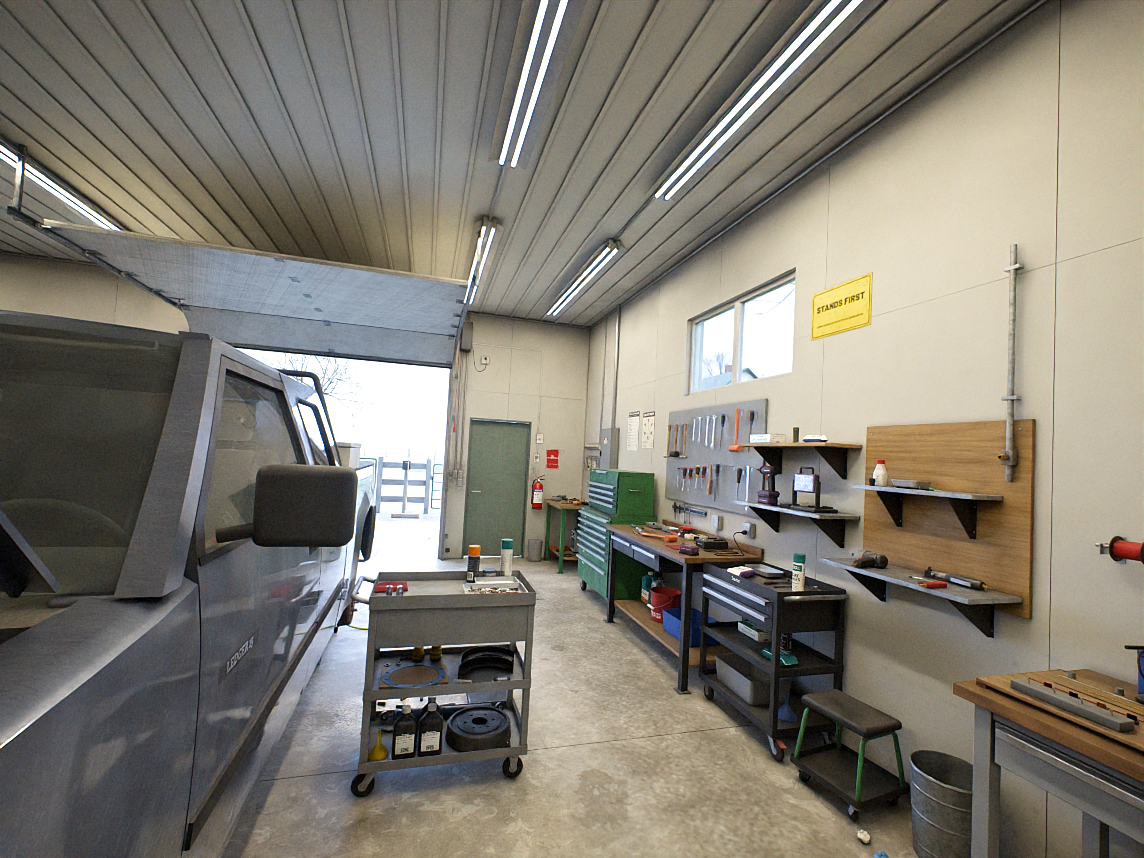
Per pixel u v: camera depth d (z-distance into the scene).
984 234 2.283
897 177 2.739
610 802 2.307
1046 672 1.714
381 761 2.244
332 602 2.372
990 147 2.282
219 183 4.053
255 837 1.995
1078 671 1.803
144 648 0.758
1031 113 2.130
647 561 4.085
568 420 7.772
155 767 0.794
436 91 2.875
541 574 6.593
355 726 2.816
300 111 3.113
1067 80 2.013
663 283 5.476
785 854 2.054
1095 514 1.846
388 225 4.660
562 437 7.739
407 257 5.423
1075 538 1.898
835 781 2.396
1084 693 1.555
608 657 3.978
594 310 7.019
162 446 1.050
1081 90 1.967
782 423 3.502
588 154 3.398
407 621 2.293
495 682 2.391
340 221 4.629
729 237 4.287
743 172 3.511
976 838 1.593
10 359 2.144
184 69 2.785
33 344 1.346
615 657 3.985
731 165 3.436
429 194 4.049
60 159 3.813
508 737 2.510
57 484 2.347
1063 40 2.035
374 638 2.249
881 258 2.805
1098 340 1.869
